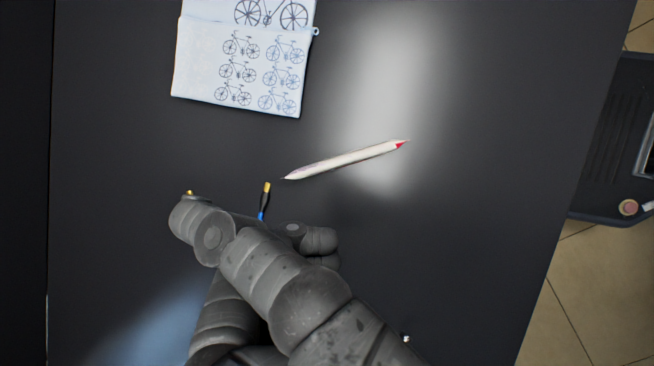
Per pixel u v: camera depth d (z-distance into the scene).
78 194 0.380
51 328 0.424
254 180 0.329
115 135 0.357
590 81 0.254
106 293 0.394
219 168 0.335
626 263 0.902
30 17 0.328
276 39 0.284
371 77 0.290
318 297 0.052
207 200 0.089
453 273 0.300
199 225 0.073
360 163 0.303
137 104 0.345
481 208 0.286
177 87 0.313
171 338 0.382
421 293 0.309
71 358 0.424
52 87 0.366
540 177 0.272
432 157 0.289
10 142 0.335
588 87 0.255
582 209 0.689
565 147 0.265
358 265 0.319
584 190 0.683
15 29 0.317
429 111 0.284
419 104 0.284
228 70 0.302
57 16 0.351
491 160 0.279
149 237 0.367
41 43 0.345
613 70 0.250
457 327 0.307
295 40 0.279
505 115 0.271
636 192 0.662
